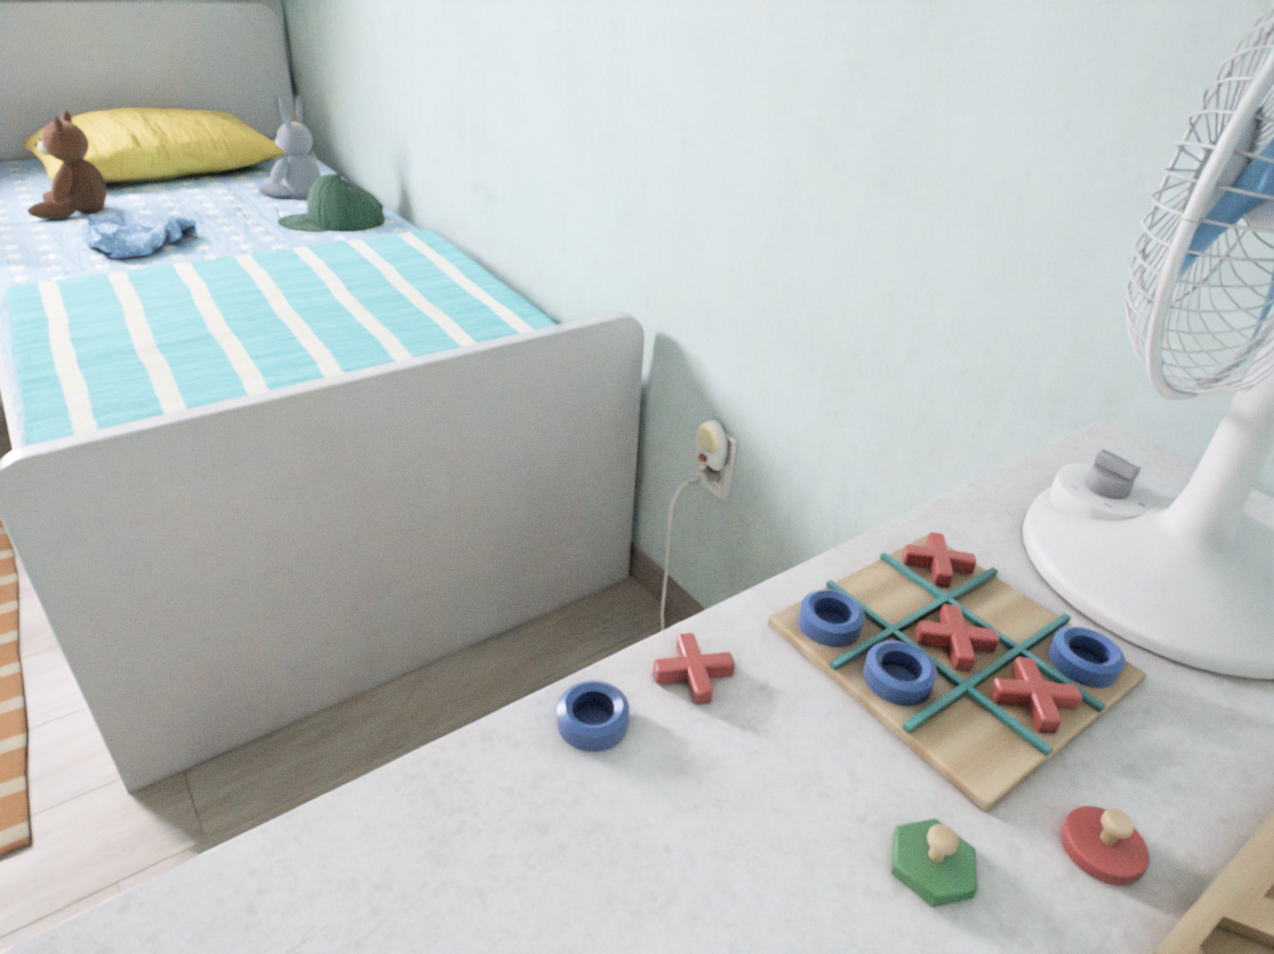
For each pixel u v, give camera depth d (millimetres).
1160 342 467
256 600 1237
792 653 519
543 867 394
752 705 483
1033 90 813
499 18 1565
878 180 988
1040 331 879
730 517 1426
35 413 1205
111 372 1319
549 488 1483
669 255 1354
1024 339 896
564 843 405
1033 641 522
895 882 398
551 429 1418
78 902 1134
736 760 451
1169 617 538
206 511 1123
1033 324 883
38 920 1112
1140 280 511
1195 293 750
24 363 1327
